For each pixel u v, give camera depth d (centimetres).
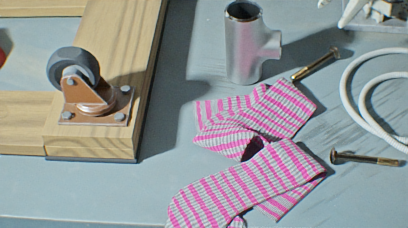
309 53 111.5
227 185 91.7
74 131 93.5
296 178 91.4
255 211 89.0
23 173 95.1
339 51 111.7
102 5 114.8
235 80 105.9
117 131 93.1
